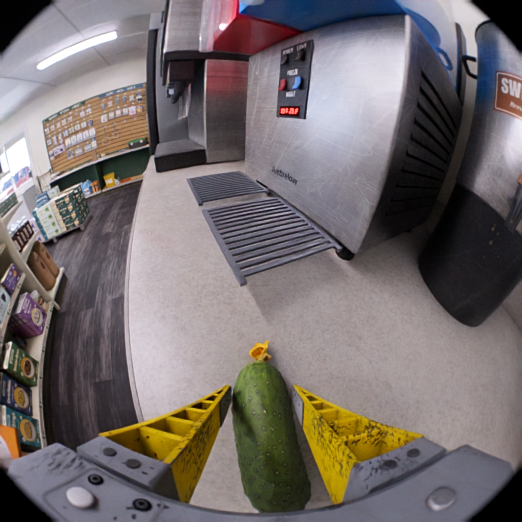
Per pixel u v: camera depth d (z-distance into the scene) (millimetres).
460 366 140
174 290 234
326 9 77
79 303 1097
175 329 193
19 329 523
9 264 525
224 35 173
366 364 170
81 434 420
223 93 545
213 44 207
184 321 202
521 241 79
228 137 683
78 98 1497
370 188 191
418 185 216
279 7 89
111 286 1283
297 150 283
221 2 112
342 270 281
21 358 381
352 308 228
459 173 180
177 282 245
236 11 106
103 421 549
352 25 86
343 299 239
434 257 246
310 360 177
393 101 117
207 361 170
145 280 242
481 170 120
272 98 283
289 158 309
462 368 137
